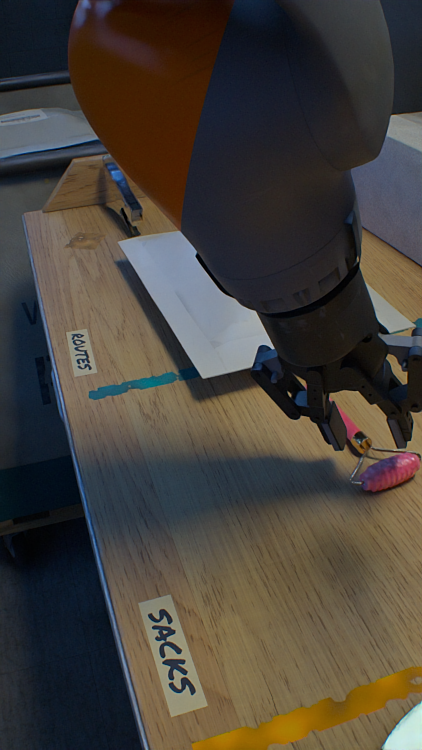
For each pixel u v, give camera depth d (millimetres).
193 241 407
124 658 458
